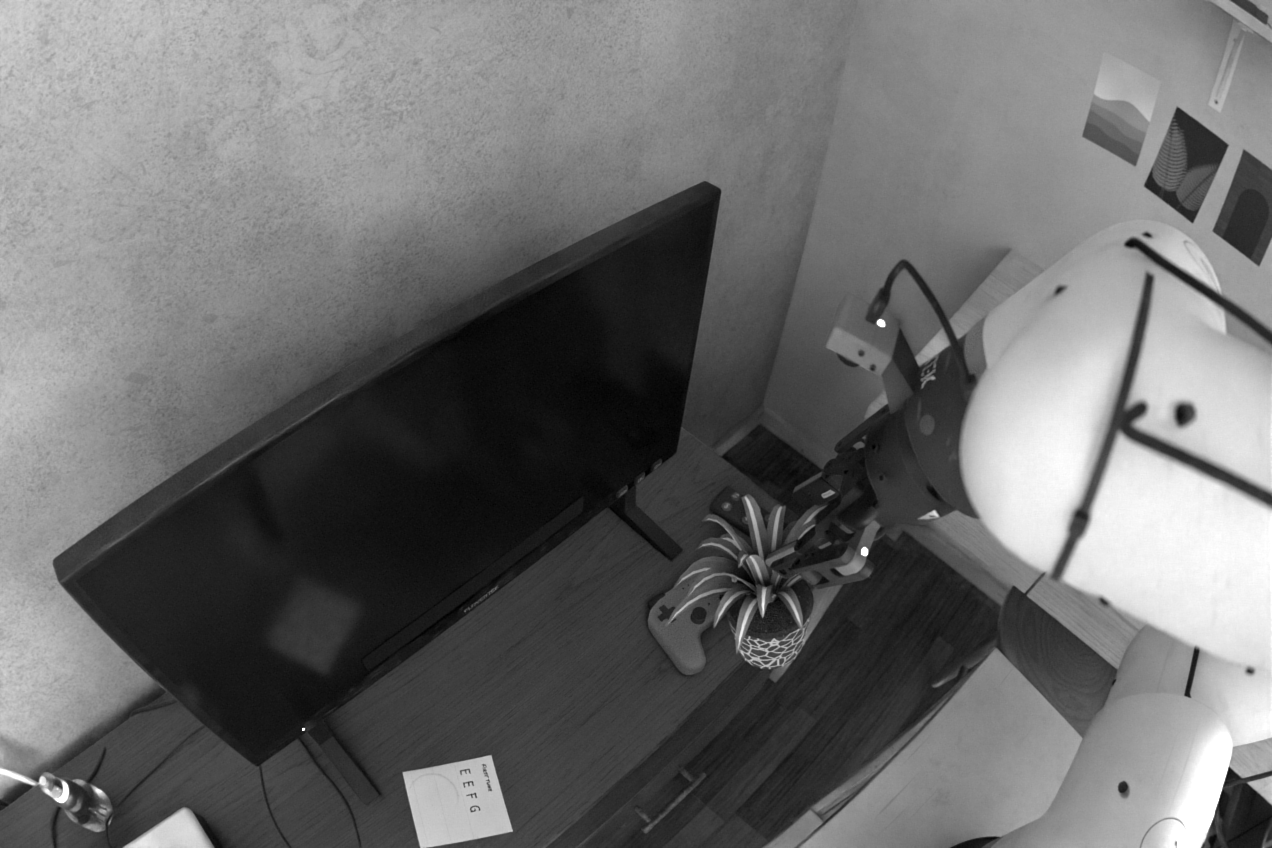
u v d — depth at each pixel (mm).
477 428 593
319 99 528
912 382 384
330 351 700
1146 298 188
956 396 350
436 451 570
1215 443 150
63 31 321
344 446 487
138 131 418
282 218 570
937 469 366
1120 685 399
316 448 467
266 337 628
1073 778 357
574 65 713
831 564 431
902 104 1084
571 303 592
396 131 607
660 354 753
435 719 738
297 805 647
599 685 781
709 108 926
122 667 671
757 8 865
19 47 299
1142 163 804
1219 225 739
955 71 975
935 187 1123
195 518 411
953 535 819
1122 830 281
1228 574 146
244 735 572
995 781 529
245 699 547
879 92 1103
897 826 508
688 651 788
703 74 873
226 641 492
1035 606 935
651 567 890
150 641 426
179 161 462
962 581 1481
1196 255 250
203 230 514
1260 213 668
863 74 1106
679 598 833
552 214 832
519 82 676
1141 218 850
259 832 616
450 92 624
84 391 493
